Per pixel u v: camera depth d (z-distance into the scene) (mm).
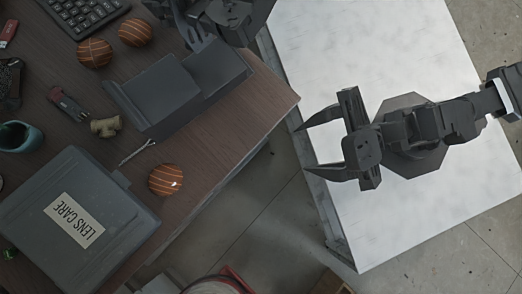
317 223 1891
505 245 2004
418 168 1396
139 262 1099
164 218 1128
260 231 1848
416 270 1916
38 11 1190
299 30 1442
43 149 1121
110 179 1069
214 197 1848
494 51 2213
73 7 1188
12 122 1058
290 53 1419
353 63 1447
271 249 1840
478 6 2255
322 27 1457
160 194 1097
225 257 1807
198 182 1158
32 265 1067
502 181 1441
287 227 1868
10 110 1109
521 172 1459
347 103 837
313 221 1890
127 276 1089
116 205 1058
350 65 1444
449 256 1952
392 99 1432
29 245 1017
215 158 1177
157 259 1769
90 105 1158
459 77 1498
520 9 2292
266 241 1844
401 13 1516
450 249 1960
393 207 1365
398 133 792
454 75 1497
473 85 1500
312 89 1405
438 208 1387
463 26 2216
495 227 2015
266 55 1877
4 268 1058
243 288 1133
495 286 1958
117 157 1141
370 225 1342
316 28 1453
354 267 1345
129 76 1189
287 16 1446
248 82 1235
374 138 756
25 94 1142
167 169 1102
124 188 1076
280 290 1813
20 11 1184
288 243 1856
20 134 1096
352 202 1348
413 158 1346
